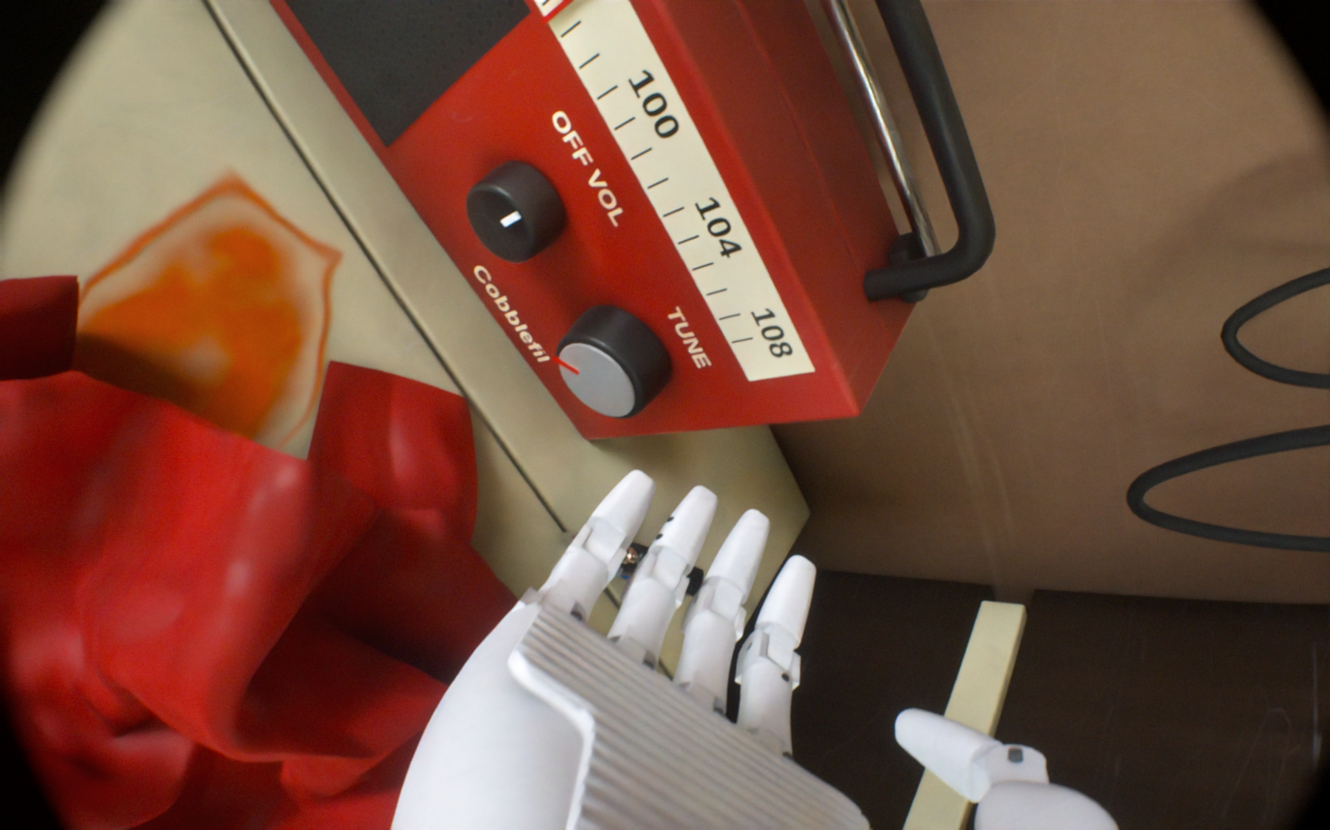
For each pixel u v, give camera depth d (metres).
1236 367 0.228
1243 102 0.175
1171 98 0.188
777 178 0.161
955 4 0.207
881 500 0.384
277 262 0.192
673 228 0.173
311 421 0.199
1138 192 0.213
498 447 0.249
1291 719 0.229
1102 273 0.238
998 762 0.123
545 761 0.071
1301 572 0.259
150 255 0.166
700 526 0.193
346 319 0.209
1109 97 0.199
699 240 0.171
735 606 0.184
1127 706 0.277
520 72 0.162
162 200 0.168
